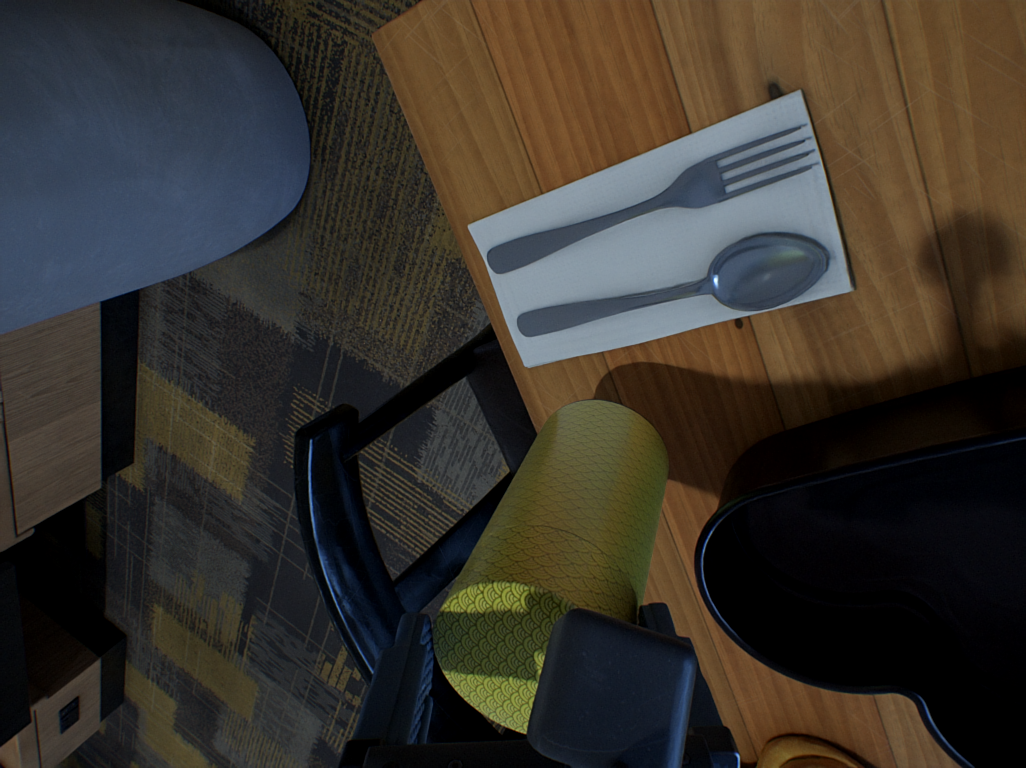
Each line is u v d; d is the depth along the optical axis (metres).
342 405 0.657
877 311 0.359
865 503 0.403
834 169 0.342
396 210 1.372
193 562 2.318
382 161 1.340
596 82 0.376
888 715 0.456
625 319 0.420
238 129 1.191
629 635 0.118
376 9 1.218
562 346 0.448
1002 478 0.365
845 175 0.341
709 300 0.392
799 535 0.431
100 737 3.415
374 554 0.736
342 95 1.320
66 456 1.934
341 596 0.701
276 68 1.319
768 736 0.510
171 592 2.474
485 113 0.412
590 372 0.452
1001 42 0.296
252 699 2.526
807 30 0.324
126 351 1.928
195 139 1.115
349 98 1.316
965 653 0.413
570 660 0.116
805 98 0.335
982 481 0.370
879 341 0.365
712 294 0.380
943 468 0.376
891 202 0.337
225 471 2.018
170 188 1.094
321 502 0.660
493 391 0.851
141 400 2.062
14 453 1.771
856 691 0.376
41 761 2.726
